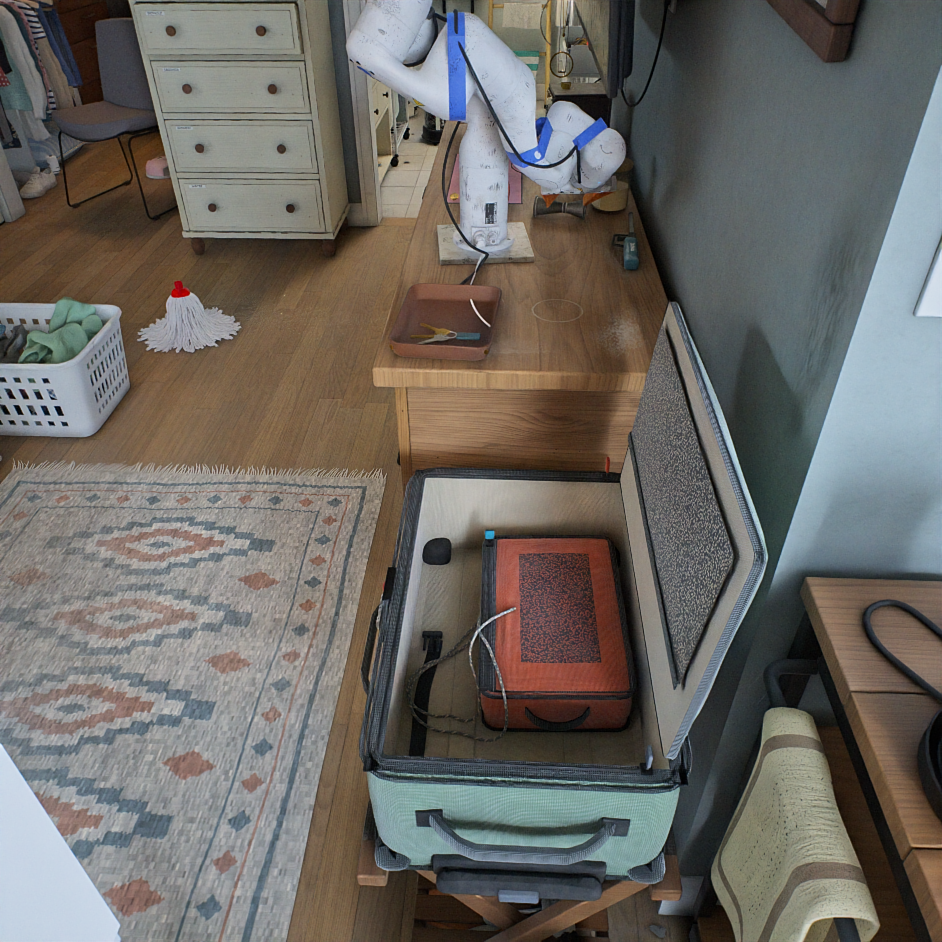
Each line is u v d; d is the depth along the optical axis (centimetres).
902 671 75.0
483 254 152.9
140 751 164.3
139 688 177.0
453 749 100.7
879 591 83.3
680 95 145.7
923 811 64.0
